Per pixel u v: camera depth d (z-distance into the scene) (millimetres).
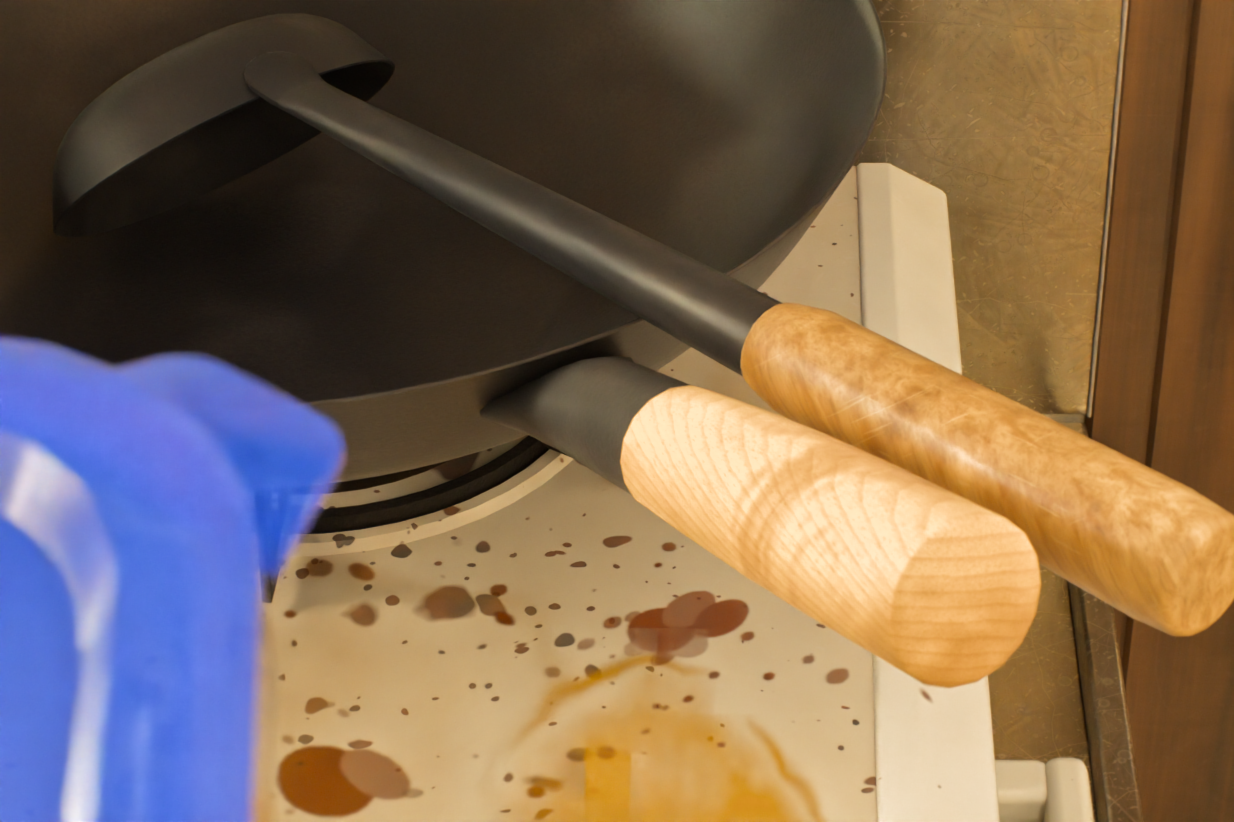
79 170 752
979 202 1023
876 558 486
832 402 563
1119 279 1036
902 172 923
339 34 769
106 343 782
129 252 823
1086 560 511
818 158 745
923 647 484
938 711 696
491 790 675
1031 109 997
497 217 657
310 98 724
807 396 569
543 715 698
